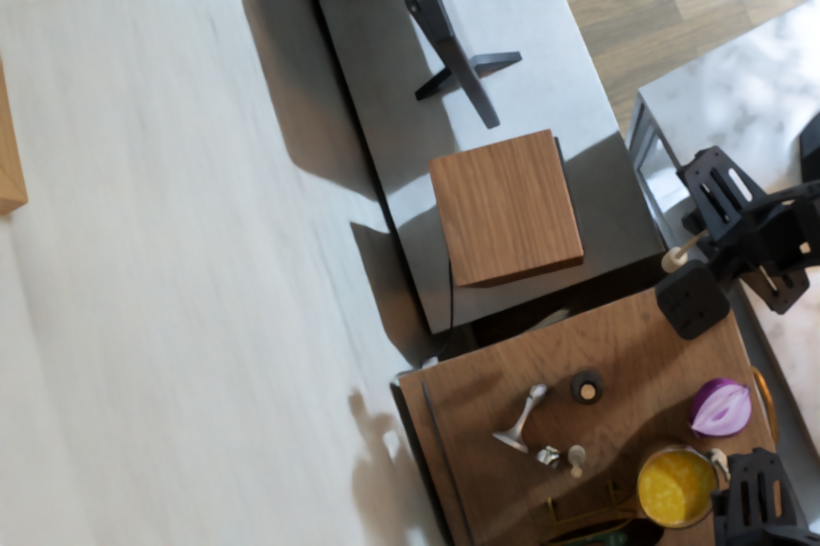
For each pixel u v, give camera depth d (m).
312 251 0.869
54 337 0.391
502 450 0.925
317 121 1.089
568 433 0.907
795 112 0.927
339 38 1.305
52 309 0.398
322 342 0.796
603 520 0.892
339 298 0.904
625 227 1.181
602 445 0.897
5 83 0.385
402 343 1.111
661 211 1.456
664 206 1.454
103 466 0.392
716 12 1.582
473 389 0.936
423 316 1.311
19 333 0.364
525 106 1.225
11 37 0.433
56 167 0.444
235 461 0.534
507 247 0.944
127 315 0.469
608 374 0.899
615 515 0.889
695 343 0.876
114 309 0.457
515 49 1.233
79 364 0.404
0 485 0.313
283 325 0.712
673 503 0.744
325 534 0.630
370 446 0.822
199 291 0.576
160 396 0.473
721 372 0.867
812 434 0.905
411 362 1.122
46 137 0.443
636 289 1.604
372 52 1.290
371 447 0.824
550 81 1.217
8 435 0.331
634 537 0.787
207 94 0.724
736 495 0.556
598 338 0.904
